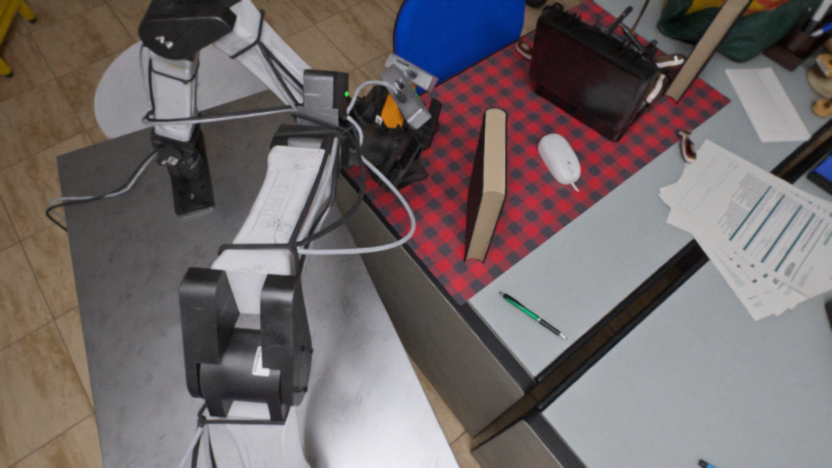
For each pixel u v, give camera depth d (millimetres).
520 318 854
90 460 1392
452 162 1014
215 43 628
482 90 1114
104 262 854
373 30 2290
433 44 1219
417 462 711
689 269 909
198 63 719
